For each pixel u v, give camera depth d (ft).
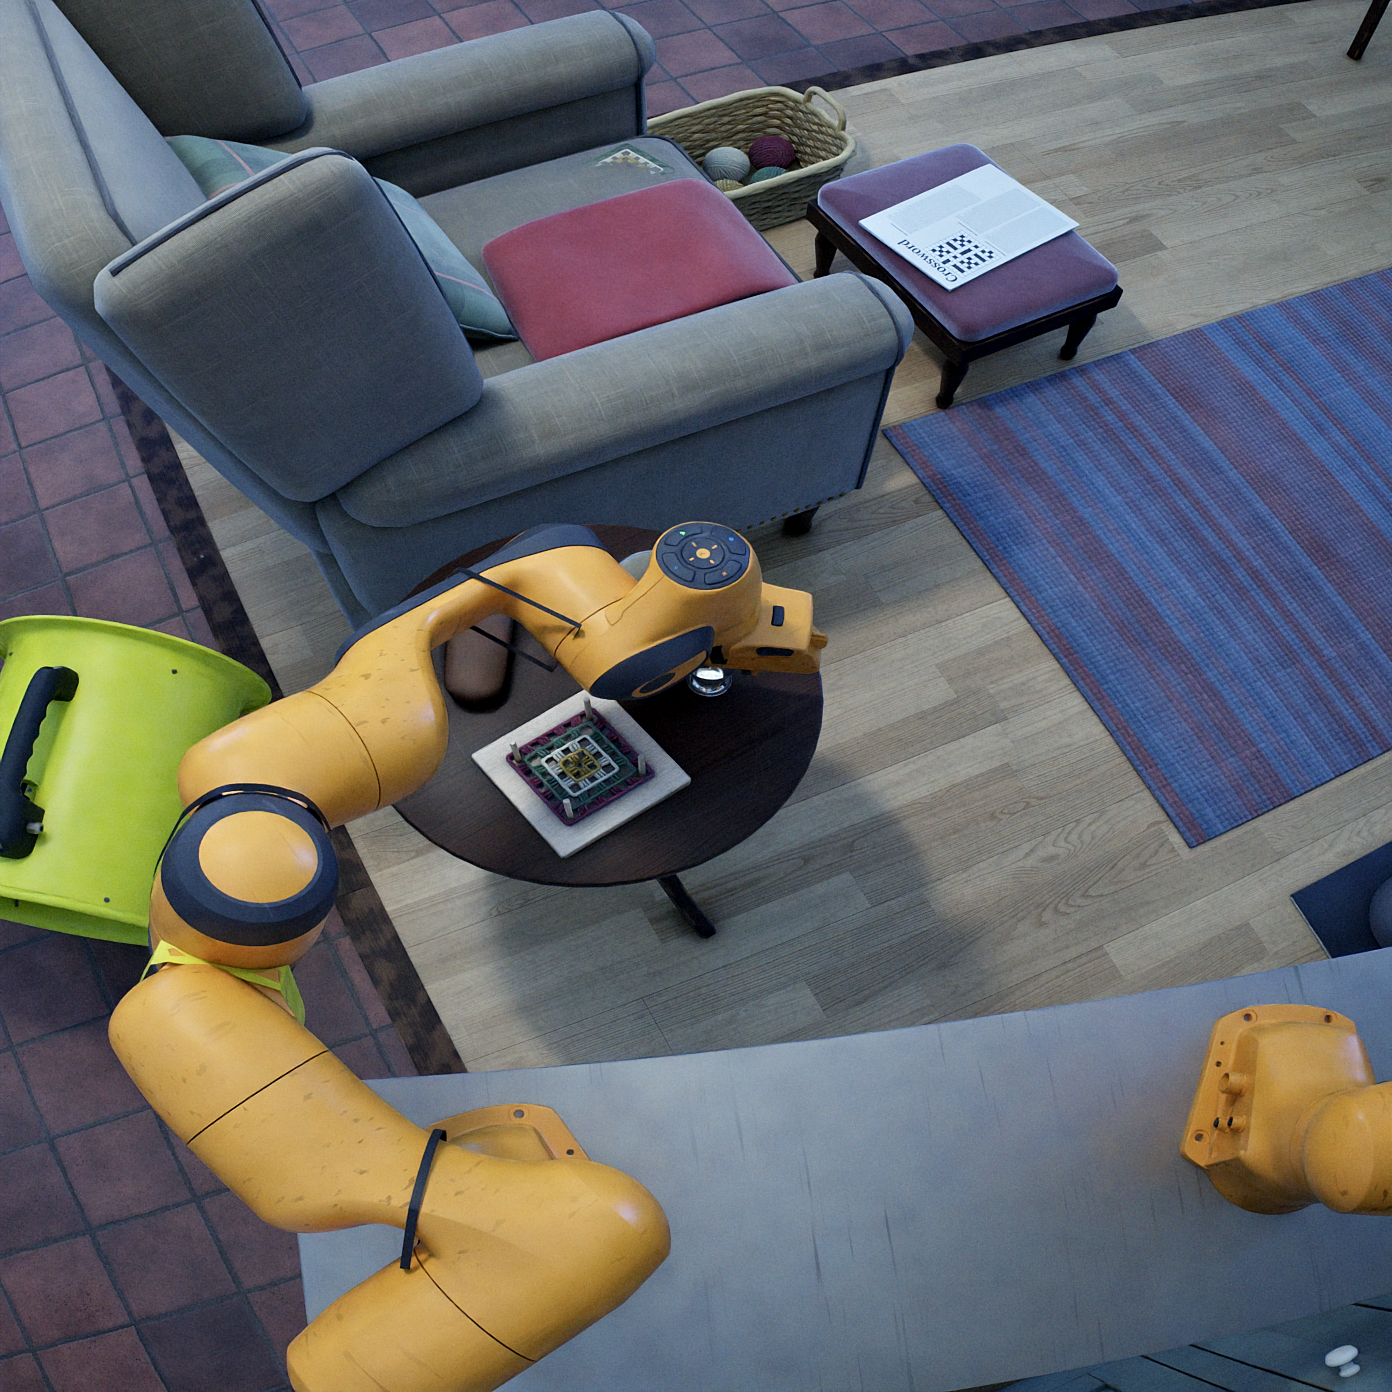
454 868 6.058
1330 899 5.778
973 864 5.971
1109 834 6.004
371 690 3.023
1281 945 5.708
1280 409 7.065
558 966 5.832
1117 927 5.798
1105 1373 4.451
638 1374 3.233
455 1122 3.560
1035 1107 3.536
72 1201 5.368
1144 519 6.756
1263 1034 3.418
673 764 4.280
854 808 6.120
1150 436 6.997
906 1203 3.430
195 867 2.459
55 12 4.198
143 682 5.232
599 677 3.425
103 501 7.058
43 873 4.809
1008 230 6.579
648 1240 2.350
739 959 5.816
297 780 2.836
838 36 8.682
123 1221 5.327
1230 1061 3.529
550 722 4.362
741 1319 3.298
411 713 3.022
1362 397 7.097
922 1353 3.222
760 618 3.759
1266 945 5.714
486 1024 5.720
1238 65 8.548
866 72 8.468
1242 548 6.658
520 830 4.250
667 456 5.112
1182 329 7.364
